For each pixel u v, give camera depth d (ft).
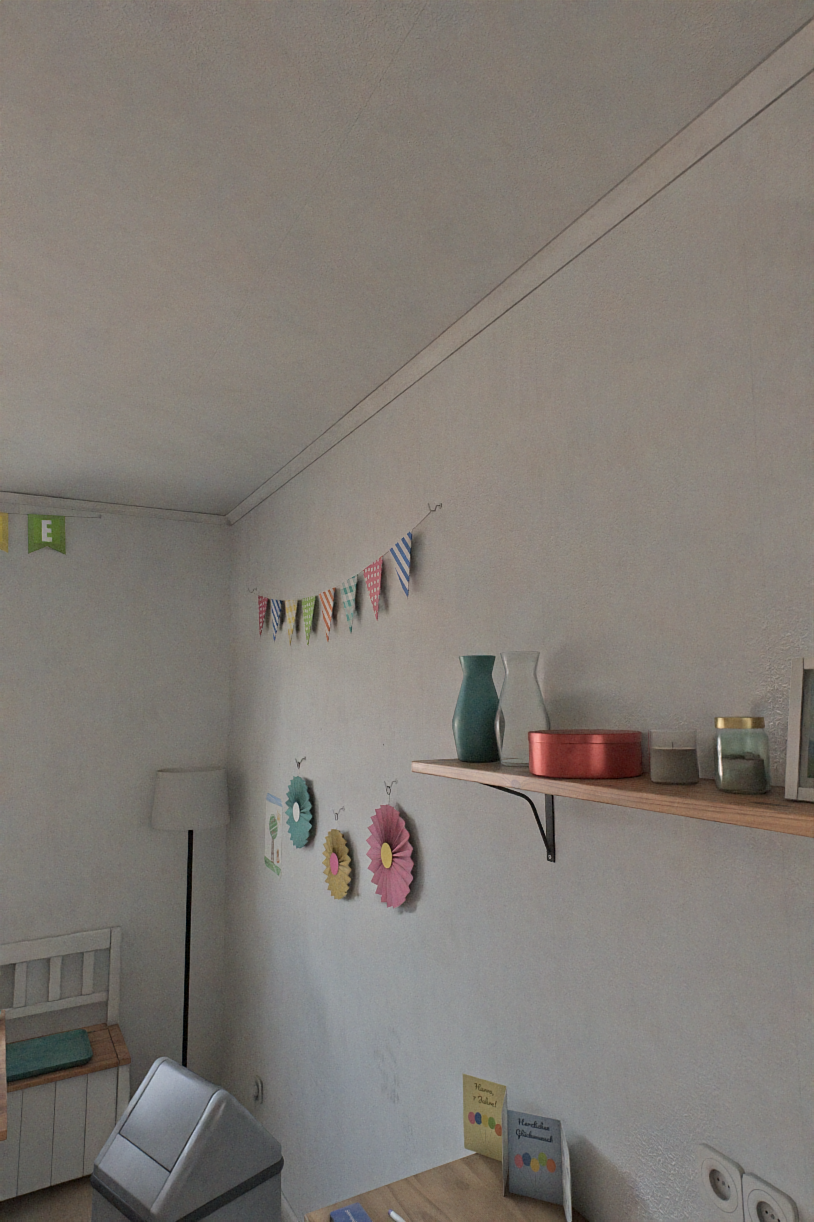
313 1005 8.606
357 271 5.488
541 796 5.185
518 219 4.922
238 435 8.814
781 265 3.741
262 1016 10.152
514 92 3.906
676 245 4.341
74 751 11.225
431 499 6.720
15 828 10.767
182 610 12.185
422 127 4.131
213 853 12.028
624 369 4.662
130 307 5.959
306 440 9.005
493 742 5.096
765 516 3.750
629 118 4.092
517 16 3.482
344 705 8.217
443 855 6.277
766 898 3.658
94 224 4.936
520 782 4.211
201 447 9.216
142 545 11.993
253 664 11.256
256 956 10.497
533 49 3.655
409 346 6.650
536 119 4.087
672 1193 4.085
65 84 3.838
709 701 3.995
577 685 4.910
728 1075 3.808
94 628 11.529
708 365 4.101
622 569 4.598
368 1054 7.332
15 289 5.697
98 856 11.236
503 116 4.063
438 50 3.653
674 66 3.767
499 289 5.703
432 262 5.387
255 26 3.518
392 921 7.019
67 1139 9.534
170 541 12.207
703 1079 3.937
